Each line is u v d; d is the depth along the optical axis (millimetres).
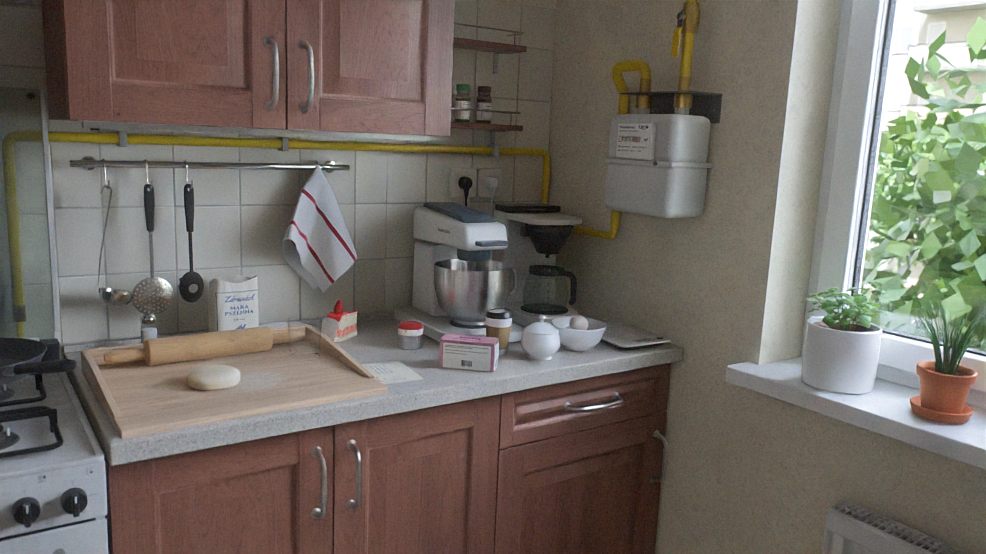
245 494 1439
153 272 1764
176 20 1463
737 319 1883
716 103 1884
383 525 1626
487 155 2290
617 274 2216
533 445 1824
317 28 1616
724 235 1898
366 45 1684
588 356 1888
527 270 2258
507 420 1766
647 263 2116
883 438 1603
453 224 1938
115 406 1355
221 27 1510
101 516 1305
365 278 2143
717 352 1940
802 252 1864
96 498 1259
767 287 1809
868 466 1634
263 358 1710
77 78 1387
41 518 1218
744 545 1913
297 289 2037
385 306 2194
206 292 1905
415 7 1738
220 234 1900
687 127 1832
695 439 2019
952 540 1504
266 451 1446
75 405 1470
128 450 1271
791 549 1803
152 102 1463
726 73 1861
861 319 1652
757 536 1879
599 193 2254
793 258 1848
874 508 1629
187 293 1804
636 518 2090
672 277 2046
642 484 2072
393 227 2165
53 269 1655
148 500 1338
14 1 1560
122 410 1367
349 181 2067
